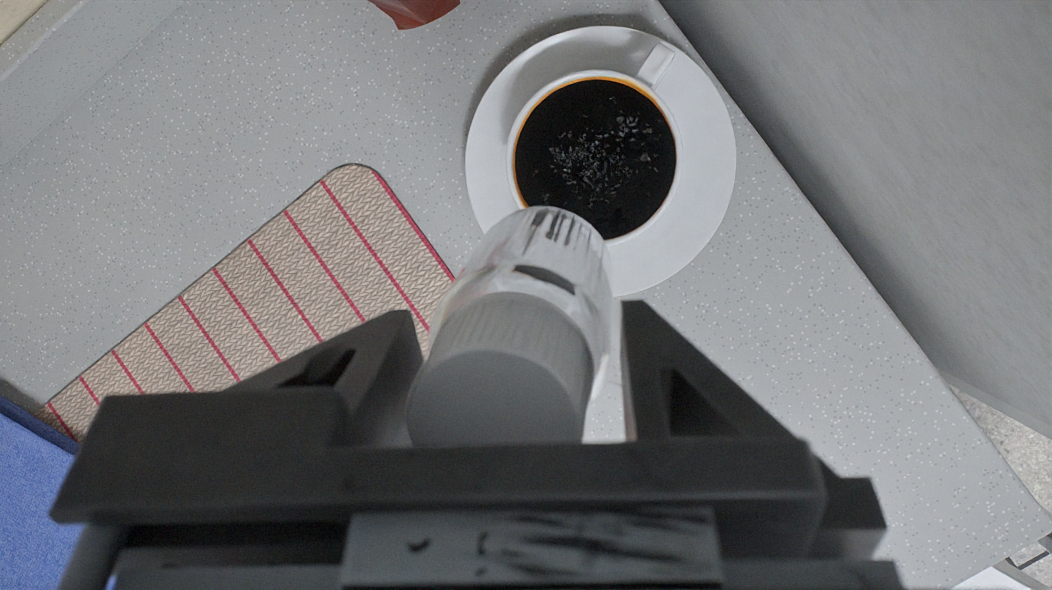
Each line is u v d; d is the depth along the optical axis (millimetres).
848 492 108
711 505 84
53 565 562
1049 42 189
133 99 545
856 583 83
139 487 90
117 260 557
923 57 254
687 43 479
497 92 482
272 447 92
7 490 565
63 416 571
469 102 504
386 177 518
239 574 90
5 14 466
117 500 89
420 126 511
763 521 86
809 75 371
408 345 139
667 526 83
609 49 471
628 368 127
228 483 89
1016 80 213
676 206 479
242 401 97
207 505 87
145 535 97
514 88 483
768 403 487
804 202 474
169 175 545
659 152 440
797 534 88
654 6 480
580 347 138
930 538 477
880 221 431
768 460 85
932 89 263
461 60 503
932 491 474
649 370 127
